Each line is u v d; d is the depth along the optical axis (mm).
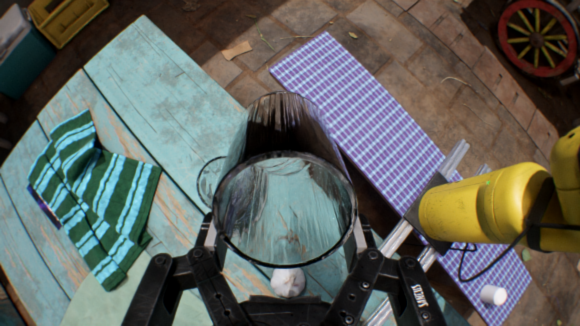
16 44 927
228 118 462
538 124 1346
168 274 120
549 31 1129
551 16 1052
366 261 129
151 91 463
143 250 407
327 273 423
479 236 292
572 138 157
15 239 385
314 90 798
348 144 772
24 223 393
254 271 416
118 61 471
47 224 399
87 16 1227
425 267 414
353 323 97
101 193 401
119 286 391
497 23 1288
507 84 1378
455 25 1431
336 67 820
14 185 405
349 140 775
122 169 427
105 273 381
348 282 113
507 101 1352
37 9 1087
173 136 449
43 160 404
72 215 392
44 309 365
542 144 1320
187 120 456
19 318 887
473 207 290
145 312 100
